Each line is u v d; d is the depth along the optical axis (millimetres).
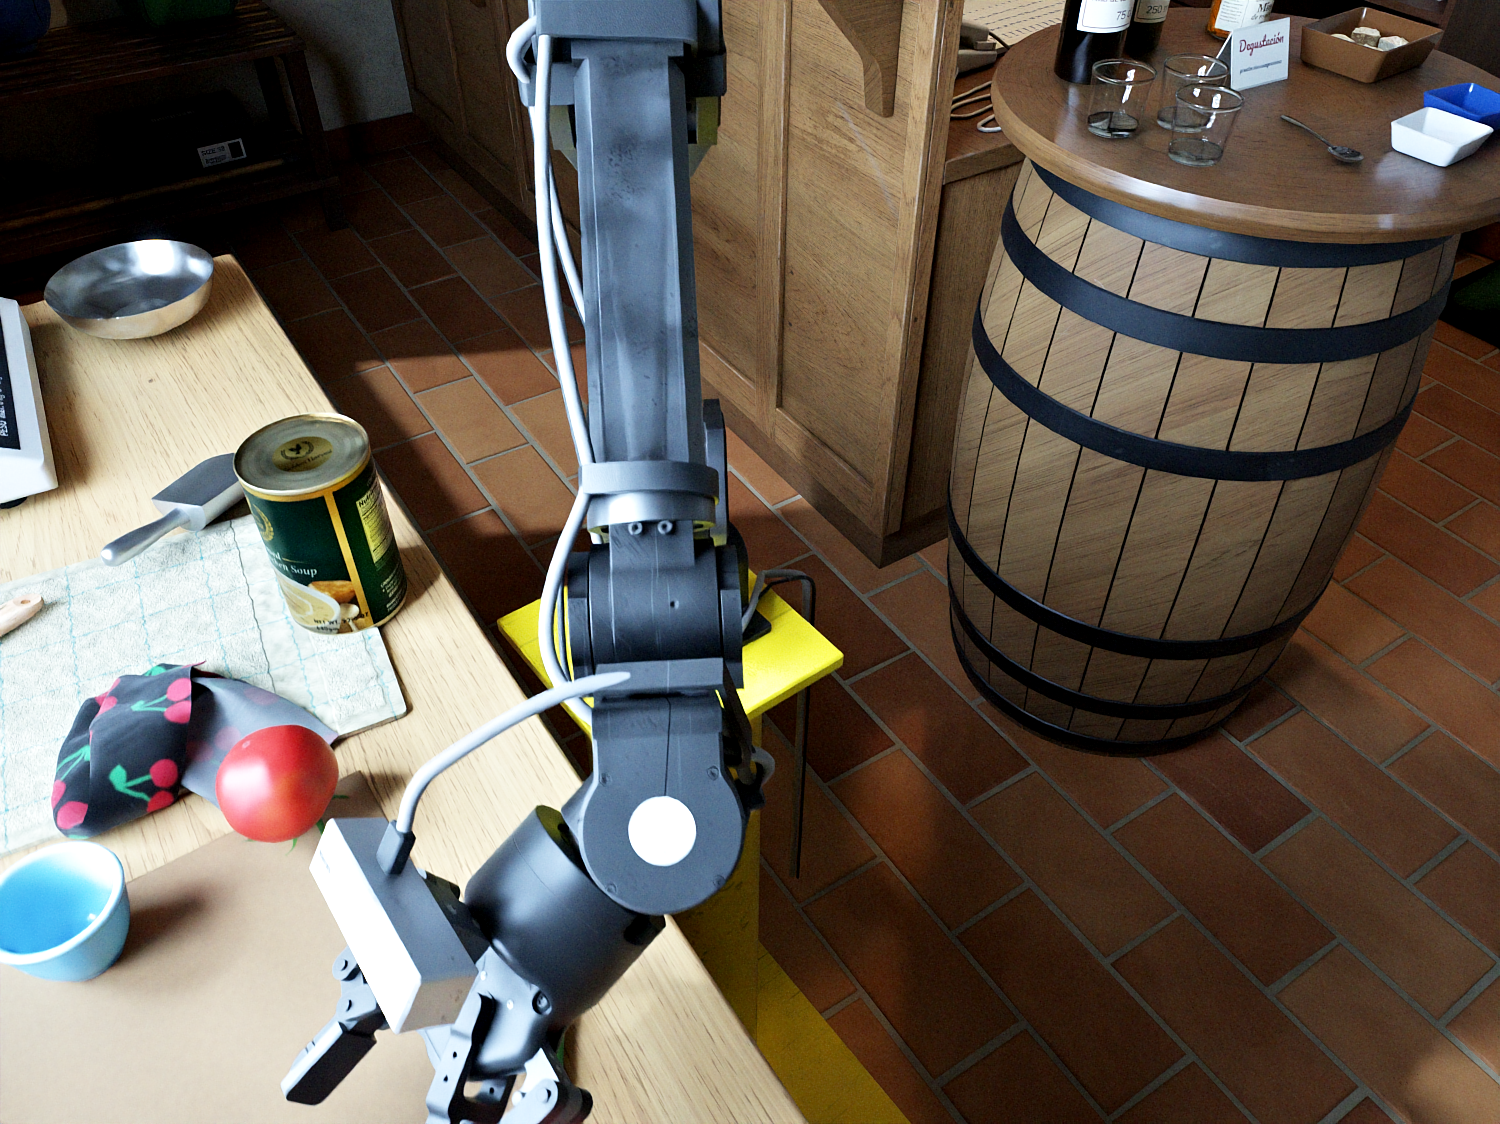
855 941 1539
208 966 593
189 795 670
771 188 1857
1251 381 1262
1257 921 1565
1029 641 1638
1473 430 2392
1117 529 1423
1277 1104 1388
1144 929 1556
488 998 465
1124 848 1651
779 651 793
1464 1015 1470
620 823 404
